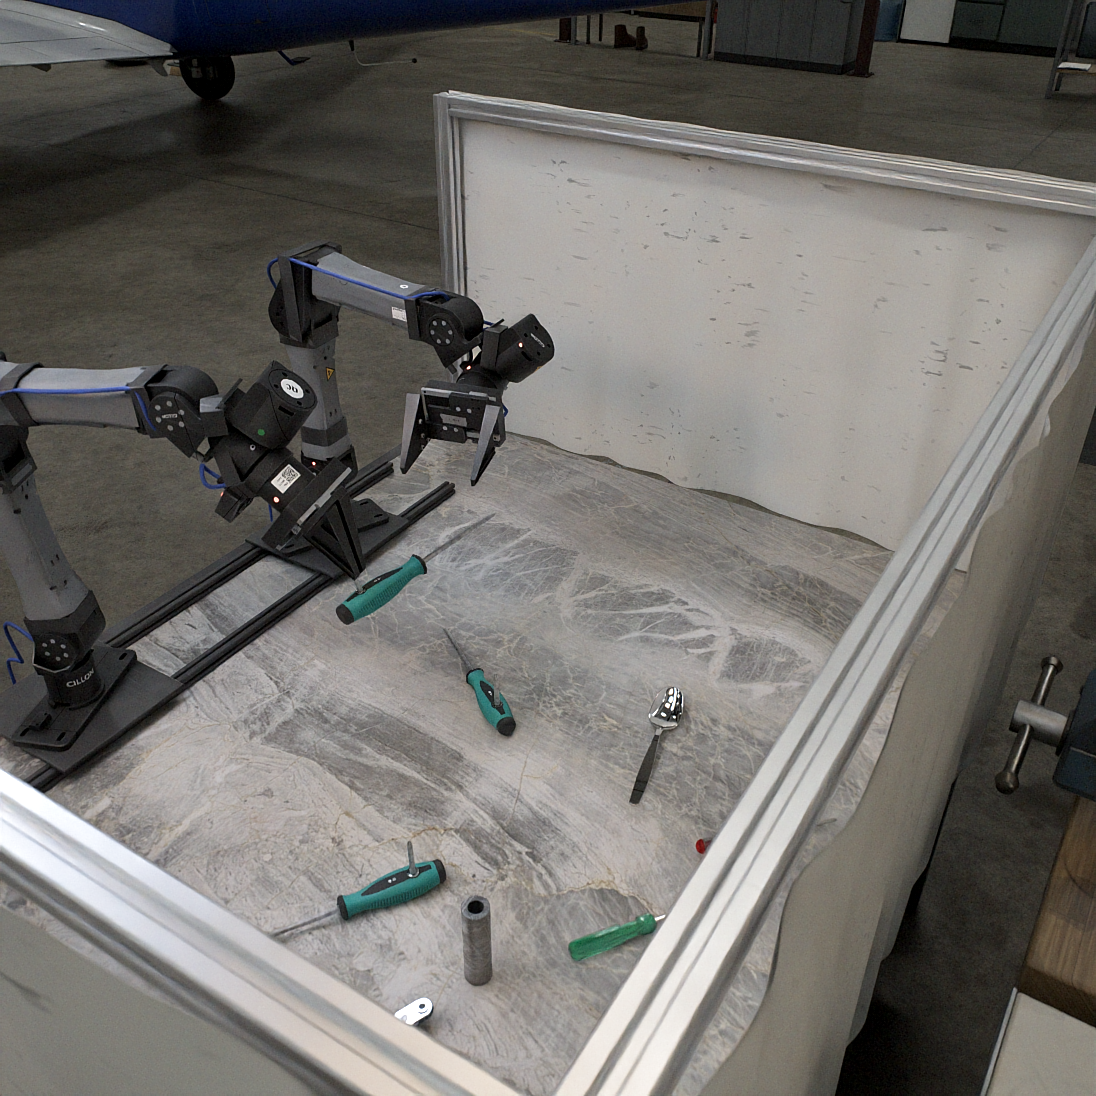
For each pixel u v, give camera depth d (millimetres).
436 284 4839
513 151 1775
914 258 1514
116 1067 449
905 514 1696
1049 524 1231
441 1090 371
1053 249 1403
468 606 1597
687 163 1628
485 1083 366
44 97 8106
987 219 1436
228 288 4766
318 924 1129
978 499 695
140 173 6344
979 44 10433
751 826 464
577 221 1765
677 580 1660
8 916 424
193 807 1262
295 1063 391
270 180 6250
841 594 1634
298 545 1664
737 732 1379
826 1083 865
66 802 1267
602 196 1724
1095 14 9924
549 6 5597
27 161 6543
